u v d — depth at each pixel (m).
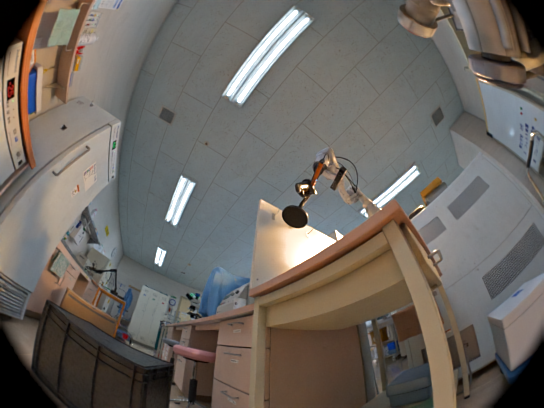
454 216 0.767
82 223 1.471
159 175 2.261
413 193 2.439
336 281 0.341
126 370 0.207
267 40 1.241
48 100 0.337
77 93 0.622
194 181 2.302
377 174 2.232
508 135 0.590
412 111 1.611
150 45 1.124
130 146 1.928
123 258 3.994
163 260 3.849
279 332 0.496
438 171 2.132
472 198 0.670
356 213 2.715
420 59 1.161
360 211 2.620
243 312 0.595
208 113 1.751
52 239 0.442
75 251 1.346
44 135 0.334
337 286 0.331
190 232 3.071
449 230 0.765
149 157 2.064
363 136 1.898
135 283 3.809
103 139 0.775
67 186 0.545
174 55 1.278
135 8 0.520
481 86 0.648
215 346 1.069
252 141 1.982
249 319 0.584
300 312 0.366
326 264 0.367
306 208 2.639
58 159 0.408
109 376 0.147
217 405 0.337
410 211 2.714
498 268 0.335
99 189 0.977
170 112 1.841
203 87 1.558
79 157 0.555
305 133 1.914
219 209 2.670
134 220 2.950
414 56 1.161
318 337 0.560
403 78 1.374
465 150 1.521
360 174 2.242
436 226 0.871
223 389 0.397
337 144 1.985
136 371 0.224
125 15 0.500
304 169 2.216
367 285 0.275
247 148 2.038
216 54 1.338
